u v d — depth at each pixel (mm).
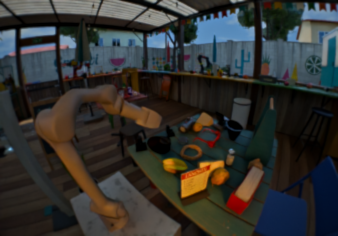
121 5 2368
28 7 1037
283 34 6369
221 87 2516
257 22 1675
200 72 2830
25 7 977
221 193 340
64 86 2712
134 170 1170
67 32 6777
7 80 1270
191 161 522
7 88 1289
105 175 1029
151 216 310
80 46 1831
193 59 9521
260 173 308
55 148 153
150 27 4314
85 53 1959
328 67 2232
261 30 1667
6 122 230
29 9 1118
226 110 2521
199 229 563
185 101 3420
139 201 370
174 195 345
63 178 801
